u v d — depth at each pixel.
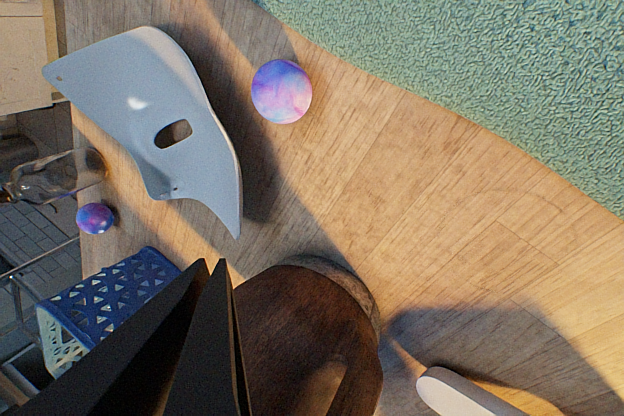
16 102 1.632
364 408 0.163
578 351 0.208
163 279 0.369
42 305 0.300
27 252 2.016
